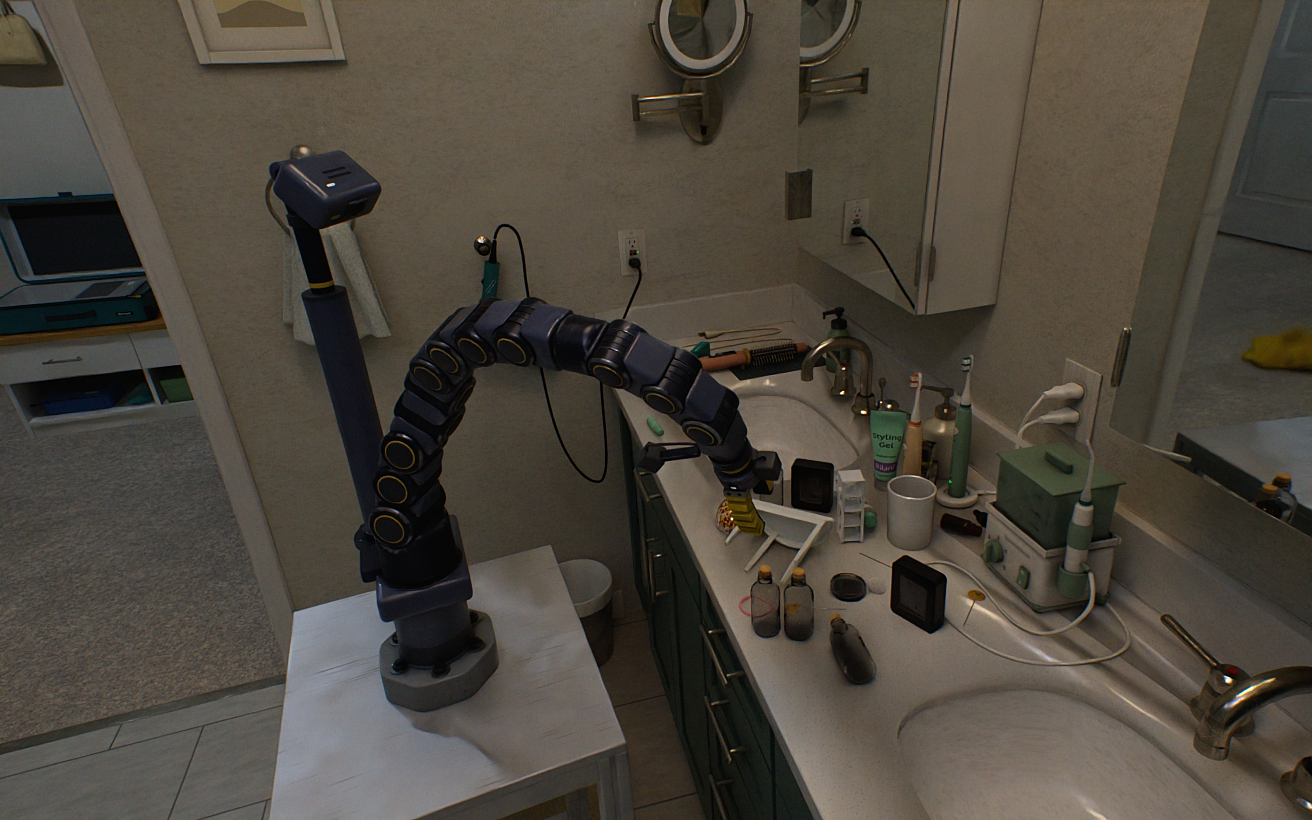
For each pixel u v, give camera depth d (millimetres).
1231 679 951
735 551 1306
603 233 2034
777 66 1971
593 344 780
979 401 1473
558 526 2353
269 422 2043
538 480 2277
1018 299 1328
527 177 1940
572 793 1710
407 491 1062
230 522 3202
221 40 1704
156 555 3044
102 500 3431
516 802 1074
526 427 2202
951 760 1083
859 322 1880
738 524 913
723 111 1983
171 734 2282
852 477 1266
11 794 2175
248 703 2350
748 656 1098
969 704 1068
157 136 1758
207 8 1681
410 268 1965
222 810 2054
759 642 1120
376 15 1751
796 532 1289
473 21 1792
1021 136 1270
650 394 772
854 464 1524
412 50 1789
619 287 2100
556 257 2032
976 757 1090
